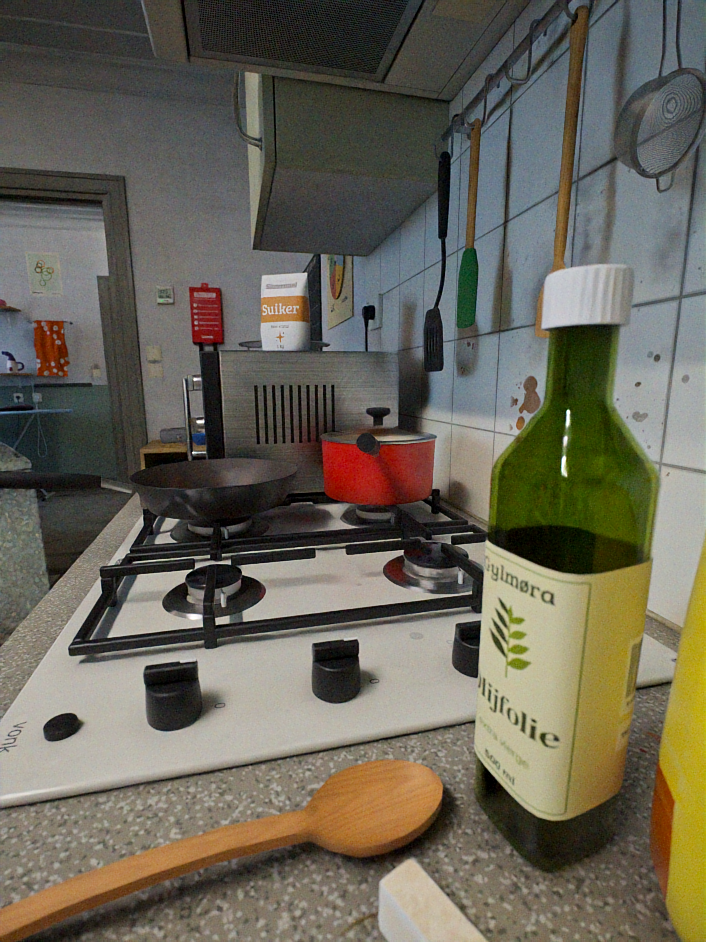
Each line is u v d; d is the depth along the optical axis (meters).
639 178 0.447
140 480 0.693
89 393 4.923
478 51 0.675
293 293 0.898
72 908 0.187
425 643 0.401
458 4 0.585
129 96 2.444
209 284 2.713
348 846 0.216
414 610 0.433
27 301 4.630
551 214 0.573
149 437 2.796
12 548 1.373
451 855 0.228
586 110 0.507
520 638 0.210
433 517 0.774
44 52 2.239
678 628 0.429
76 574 0.570
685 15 0.391
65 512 4.197
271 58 0.687
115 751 0.284
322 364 0.882
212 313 2.706
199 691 0.315
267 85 0.740
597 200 0.500
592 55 0.493
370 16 0.608
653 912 0.201
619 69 0.461
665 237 0.424
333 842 0.217
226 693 0.338
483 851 0.230
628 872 0.218
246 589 0.499
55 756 0.280
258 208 0.967
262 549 0.600
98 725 0.306
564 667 0.196
